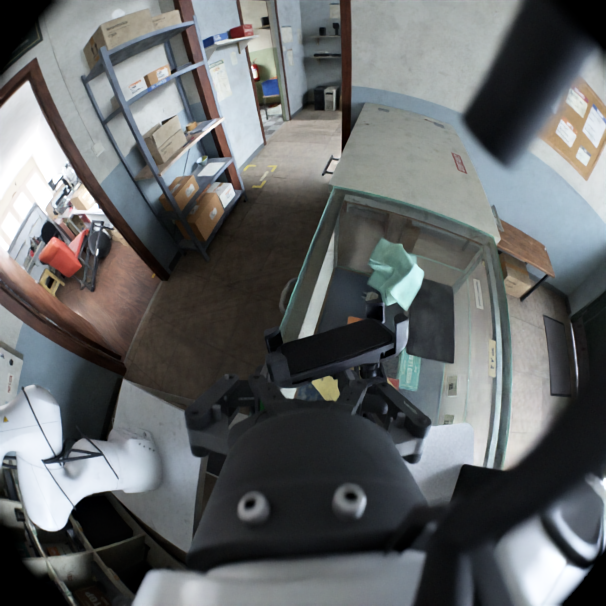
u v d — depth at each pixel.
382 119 0.883
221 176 1.978
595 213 0.485
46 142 1.222
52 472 0.090
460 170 0.653
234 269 1.707
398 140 0.757
